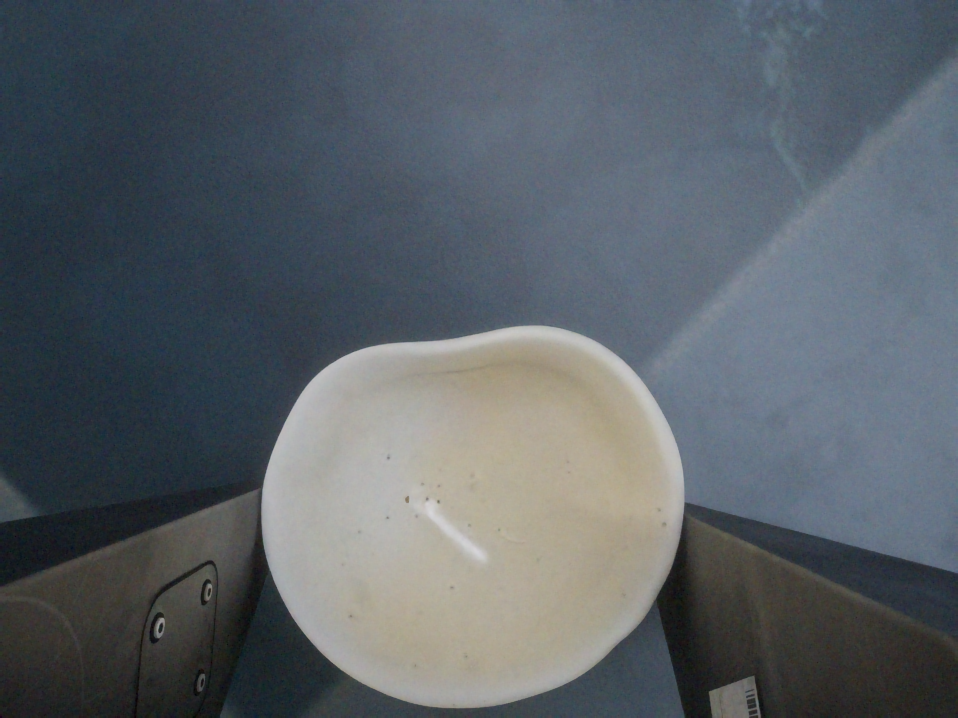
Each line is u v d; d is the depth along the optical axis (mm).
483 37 158
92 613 69
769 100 154
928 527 153
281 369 160
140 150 162
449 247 158
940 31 152
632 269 156
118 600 75
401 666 127
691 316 155
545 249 157
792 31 154
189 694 97
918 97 153
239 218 161
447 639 134
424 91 158
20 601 58
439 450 149
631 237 156
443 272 158
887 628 63
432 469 149
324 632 126
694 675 112
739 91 155
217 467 161
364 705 159
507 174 157
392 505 146
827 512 154
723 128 155
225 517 108
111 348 162
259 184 160
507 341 122
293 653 160
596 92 156
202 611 100
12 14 163
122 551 75
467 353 122
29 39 163
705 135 155
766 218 154
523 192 157
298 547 129
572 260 157
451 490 149
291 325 160
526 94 157
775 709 84
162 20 162
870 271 153
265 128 160
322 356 160
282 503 128
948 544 152
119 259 162
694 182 155
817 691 75
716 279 155
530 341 122
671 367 156
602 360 122
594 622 124
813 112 154
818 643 75
